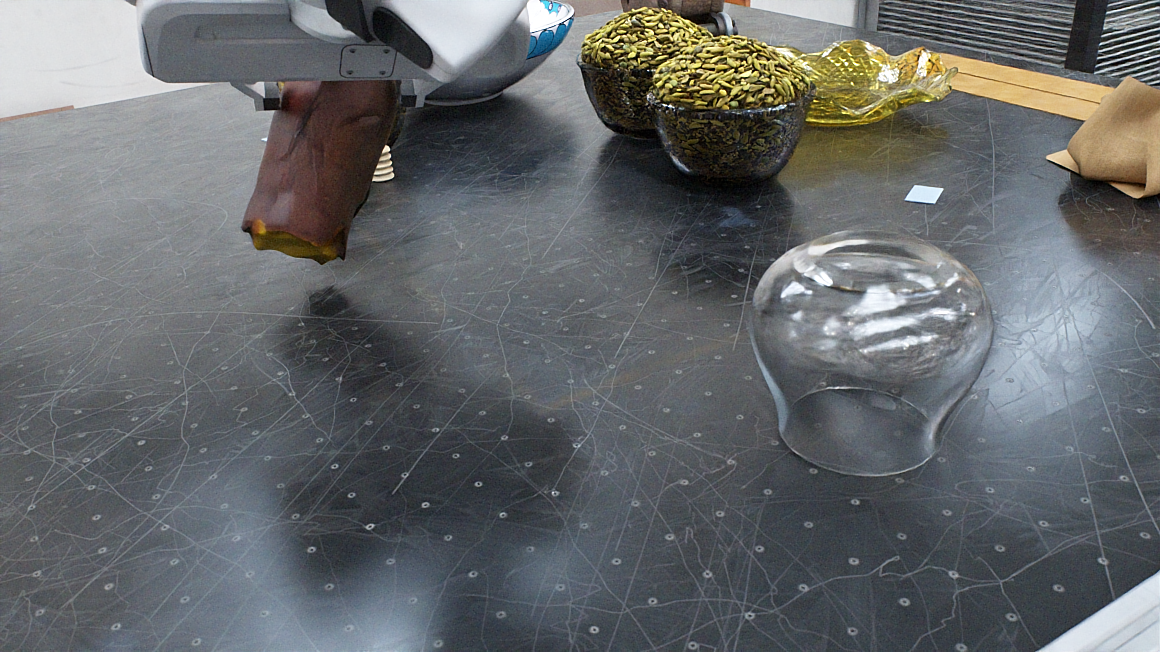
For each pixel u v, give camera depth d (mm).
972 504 379
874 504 383
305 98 544
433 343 526
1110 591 334
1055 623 323
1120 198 637
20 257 681
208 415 477
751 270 579
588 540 376
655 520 383
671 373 481
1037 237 592
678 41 763
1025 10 3238
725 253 604
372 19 403
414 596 355
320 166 553
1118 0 2881
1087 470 392
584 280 583
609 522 384
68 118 1023
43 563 386
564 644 330
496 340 524
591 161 779
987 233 603
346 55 492
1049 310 511
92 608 361
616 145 811
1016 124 787
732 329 517
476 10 408
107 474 438
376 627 343
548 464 421
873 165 725
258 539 390
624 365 491
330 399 482
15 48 2207
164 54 465
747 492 395
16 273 655
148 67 474
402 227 680
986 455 405
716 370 481
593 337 520
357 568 371
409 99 563
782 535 370
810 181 705
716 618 335
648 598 346
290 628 345
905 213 640
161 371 519
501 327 537
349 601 355
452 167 790
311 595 359
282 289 602
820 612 334
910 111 838
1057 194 651
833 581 347
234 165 836
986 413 432
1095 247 574
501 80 915
